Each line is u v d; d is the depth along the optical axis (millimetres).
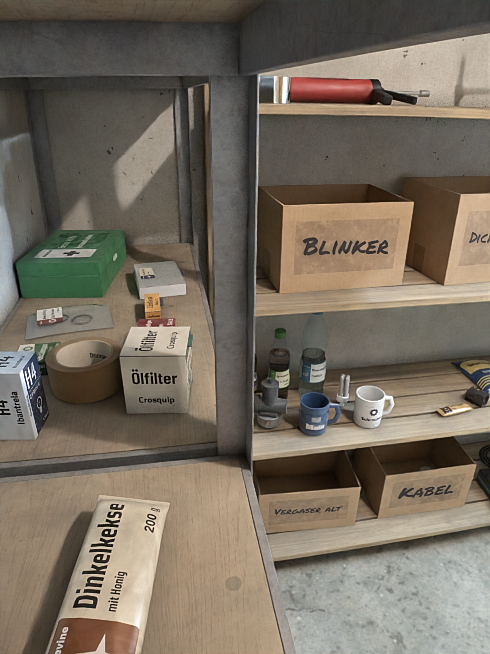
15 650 353
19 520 467
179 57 367
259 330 1523
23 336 824
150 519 426
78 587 357
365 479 1670
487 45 1259
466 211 1126
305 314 1527
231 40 368
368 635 1338
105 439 582
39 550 436
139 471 533
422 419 1386
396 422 1373
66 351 691
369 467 1628
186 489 510
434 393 1519
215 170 420
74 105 1155
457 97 1308
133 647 326
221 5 287
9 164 964
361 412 1330
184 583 410
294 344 1569
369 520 1570
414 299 1122
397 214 1116
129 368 599
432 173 1394
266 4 275
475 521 1562
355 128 1299
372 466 1601
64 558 429
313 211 1070
